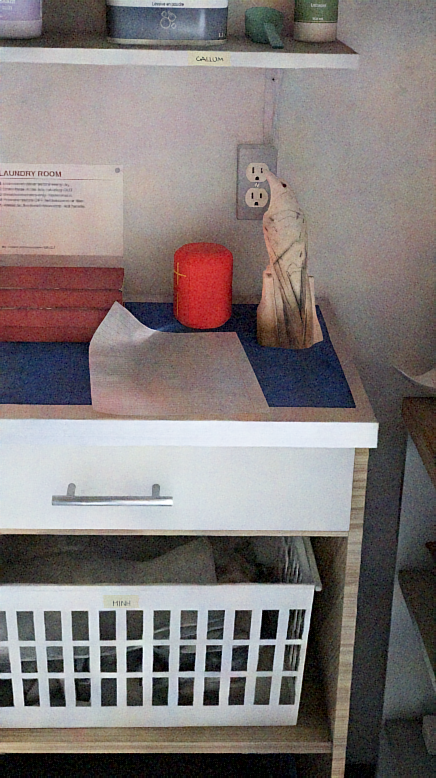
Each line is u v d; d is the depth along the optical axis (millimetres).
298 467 1408
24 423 1367
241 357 1574
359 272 1844
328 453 1402
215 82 1733
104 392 1445
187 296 1658
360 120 1759
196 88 1735
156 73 1726
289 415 1394
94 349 1578
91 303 1593
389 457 1960
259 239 1820
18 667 1560
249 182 1752
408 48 1723
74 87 1730
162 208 1798
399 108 1754
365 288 1853
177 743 1581
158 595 1523
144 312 1750
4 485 1406
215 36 1534
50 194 1783
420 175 1791
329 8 1601
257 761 2177
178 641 1554
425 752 1663
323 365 1554
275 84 1728
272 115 1689
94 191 1784
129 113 1746
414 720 1730
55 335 1611
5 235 1804
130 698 1661
